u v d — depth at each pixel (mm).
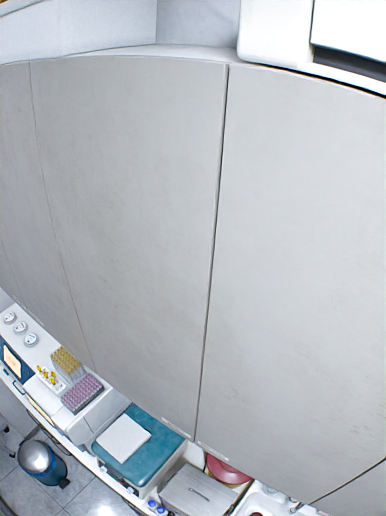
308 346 457
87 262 712
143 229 537
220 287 501
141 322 704
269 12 276
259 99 316
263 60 315
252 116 331
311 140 308
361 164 290
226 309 519
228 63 318
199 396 755
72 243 711
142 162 460
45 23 456
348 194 315
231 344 559
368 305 364
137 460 1166
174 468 1362
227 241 446
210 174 405
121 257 618
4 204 868
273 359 516
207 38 639
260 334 503
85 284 776
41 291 1024
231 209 415
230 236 439
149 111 405
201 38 647
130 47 578
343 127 281
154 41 646
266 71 293
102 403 1233
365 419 461
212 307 537
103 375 1086
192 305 565
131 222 546
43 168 630
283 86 293
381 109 249
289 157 333
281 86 294
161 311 633
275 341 492
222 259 469
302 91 285
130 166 479
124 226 563
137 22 577
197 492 985
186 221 471
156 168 451
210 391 693
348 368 431
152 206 496
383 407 425
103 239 624
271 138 333
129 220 546
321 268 380
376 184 290
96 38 521
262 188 373
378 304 355
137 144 447
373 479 534
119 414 1397
